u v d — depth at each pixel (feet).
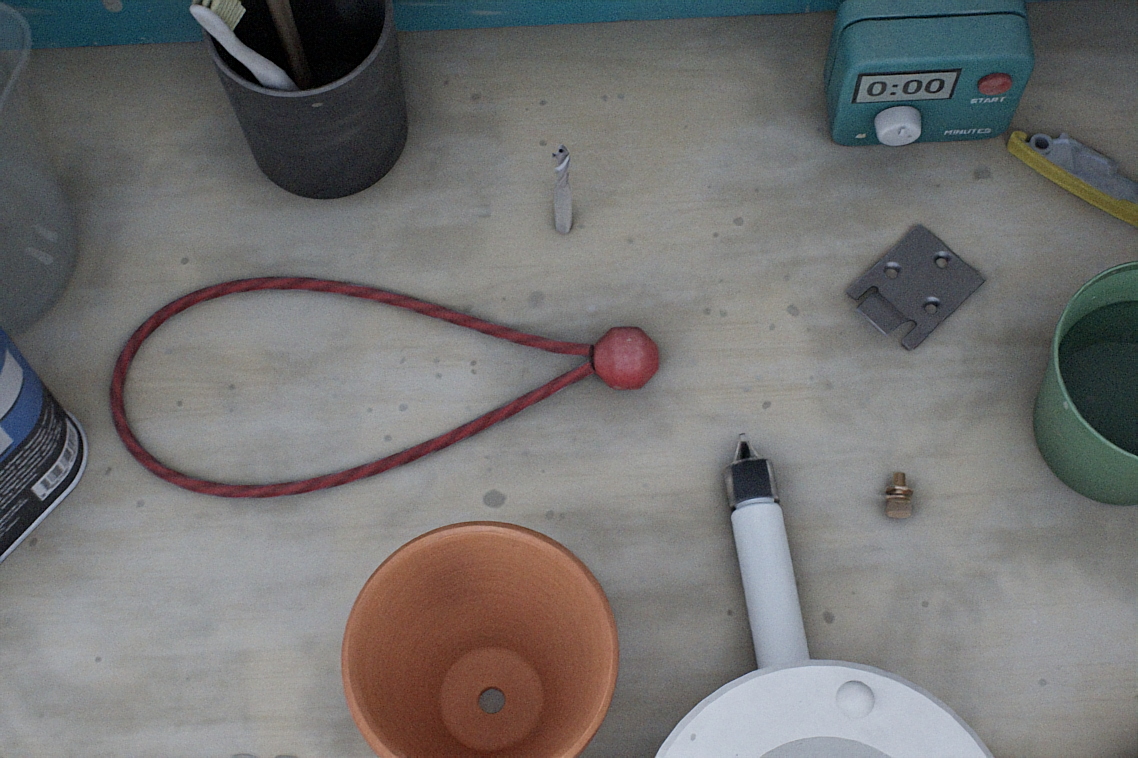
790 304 2.698
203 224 2.756
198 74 2.858
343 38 2.781
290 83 2.510
